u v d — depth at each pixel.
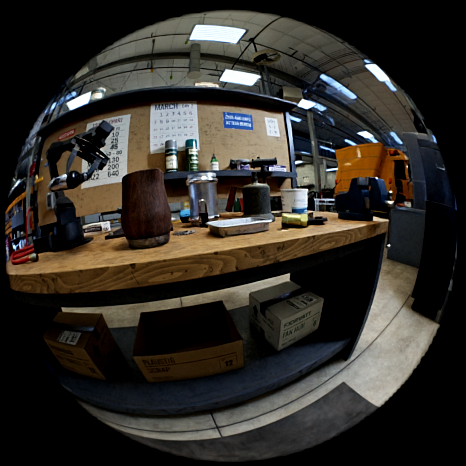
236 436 0.402
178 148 0.910
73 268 0.252
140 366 0.539
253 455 0.234
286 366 0.662
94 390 0.387
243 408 0.593
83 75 2.143
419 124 1.483
